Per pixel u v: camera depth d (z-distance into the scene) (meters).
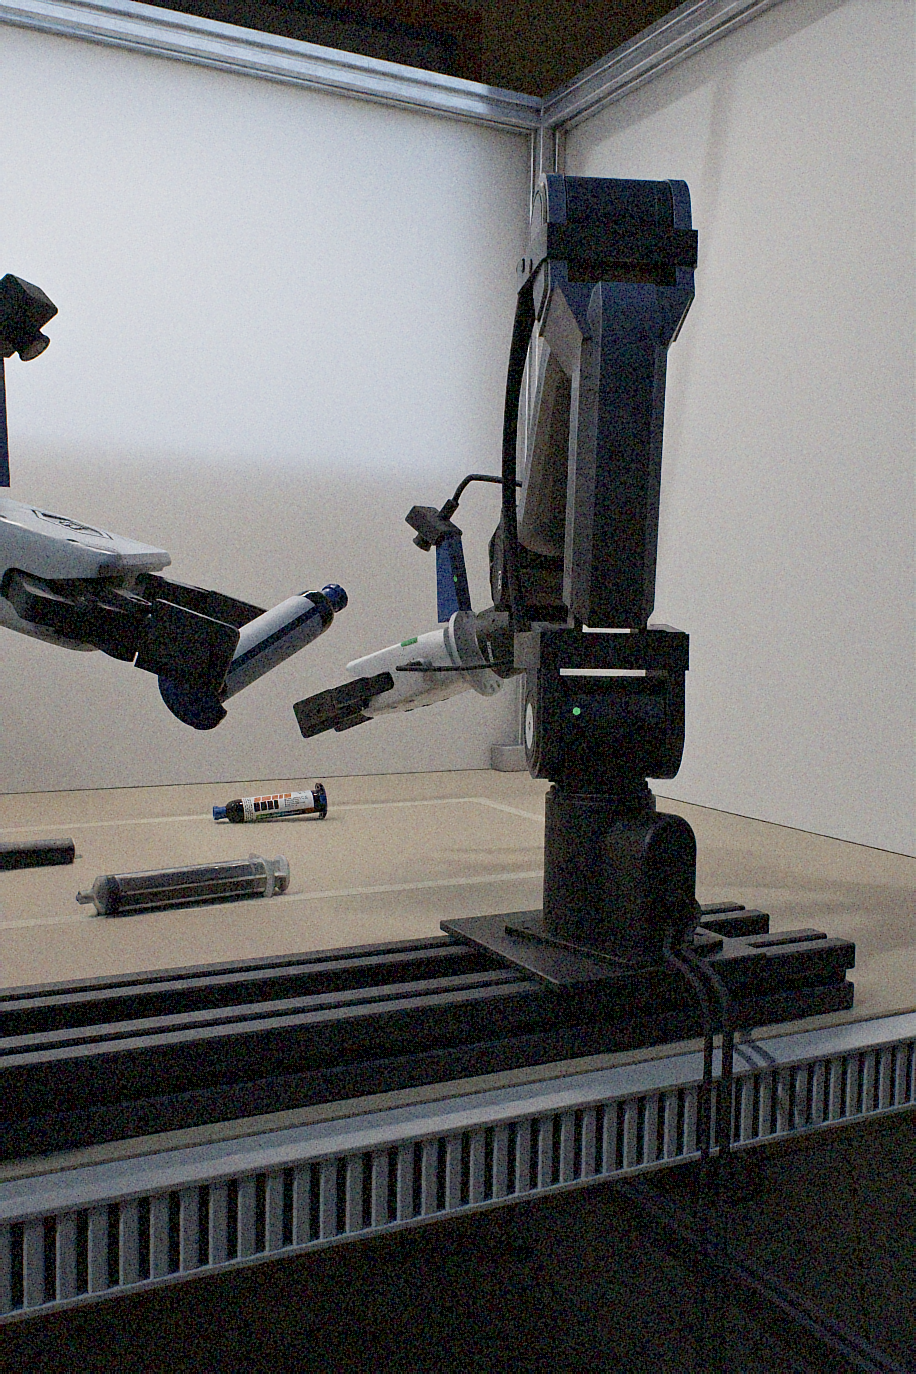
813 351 1.331
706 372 1.490
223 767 1.630
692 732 1.524
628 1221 1.576
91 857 1.151
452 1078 0.631
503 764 1.781
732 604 1.454
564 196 0.694
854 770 1.288
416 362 1.718
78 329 1.510
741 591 1.440
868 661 1.269
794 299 1.356
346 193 1.655
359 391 1.682
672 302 0.680
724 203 1.456
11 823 1.314
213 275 1.581
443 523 1.029
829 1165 2.179
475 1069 0.636
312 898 1.008
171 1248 0.527
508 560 0.750
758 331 1.408
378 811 1.431
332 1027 0.597
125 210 1.526
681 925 0.697
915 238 1.207
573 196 0.695
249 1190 0.539
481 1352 1.613
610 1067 0.660
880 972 0.832
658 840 0.680
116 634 0.547
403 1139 0.570
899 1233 1.943
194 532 1.592
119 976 0.659
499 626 0.984
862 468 1.272
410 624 1.740
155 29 1.489
